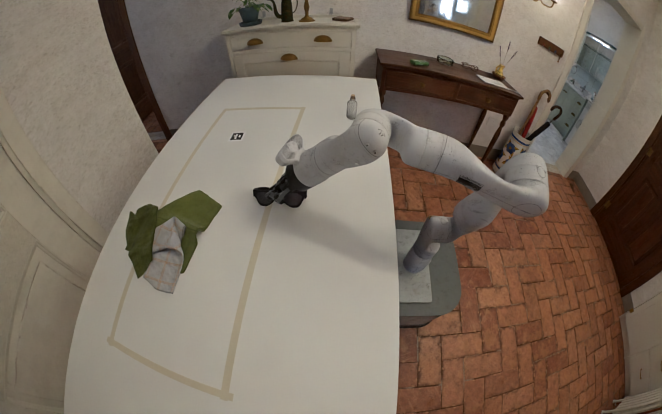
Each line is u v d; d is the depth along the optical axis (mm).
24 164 233
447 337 1024
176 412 290
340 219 597
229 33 1013
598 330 824
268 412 324
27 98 192
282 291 481
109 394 263
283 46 1108
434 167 350
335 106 940
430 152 337
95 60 413
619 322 779
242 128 843
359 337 425
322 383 367
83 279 491
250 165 714
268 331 427
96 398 240
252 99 993
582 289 1068
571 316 964
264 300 467
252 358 390
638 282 721
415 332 1054
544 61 1034
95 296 412
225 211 605
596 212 1462
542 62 1048
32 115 231
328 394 353
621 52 581
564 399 613
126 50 1655
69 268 429
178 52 1301
